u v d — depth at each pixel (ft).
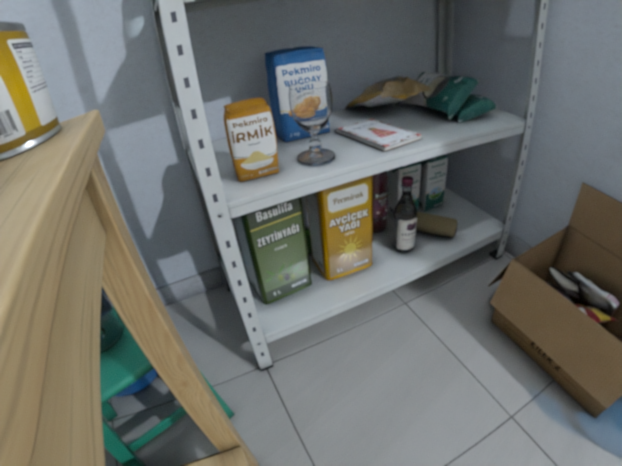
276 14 2.673
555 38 2.407
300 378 2.833
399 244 3.308
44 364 0.257
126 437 2.401
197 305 3.635
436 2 3.186
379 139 2.514
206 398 1.435
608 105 2.214
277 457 2.279
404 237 3.239
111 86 2.404
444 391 2.578
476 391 2.527
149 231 3.194
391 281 3.076
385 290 3.095
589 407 2.129
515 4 2.604
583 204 2.685
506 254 3.817
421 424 2.379
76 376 0.426
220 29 2.555
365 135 2.602
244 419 2.550
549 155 2.946
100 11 2.064
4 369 0.199
